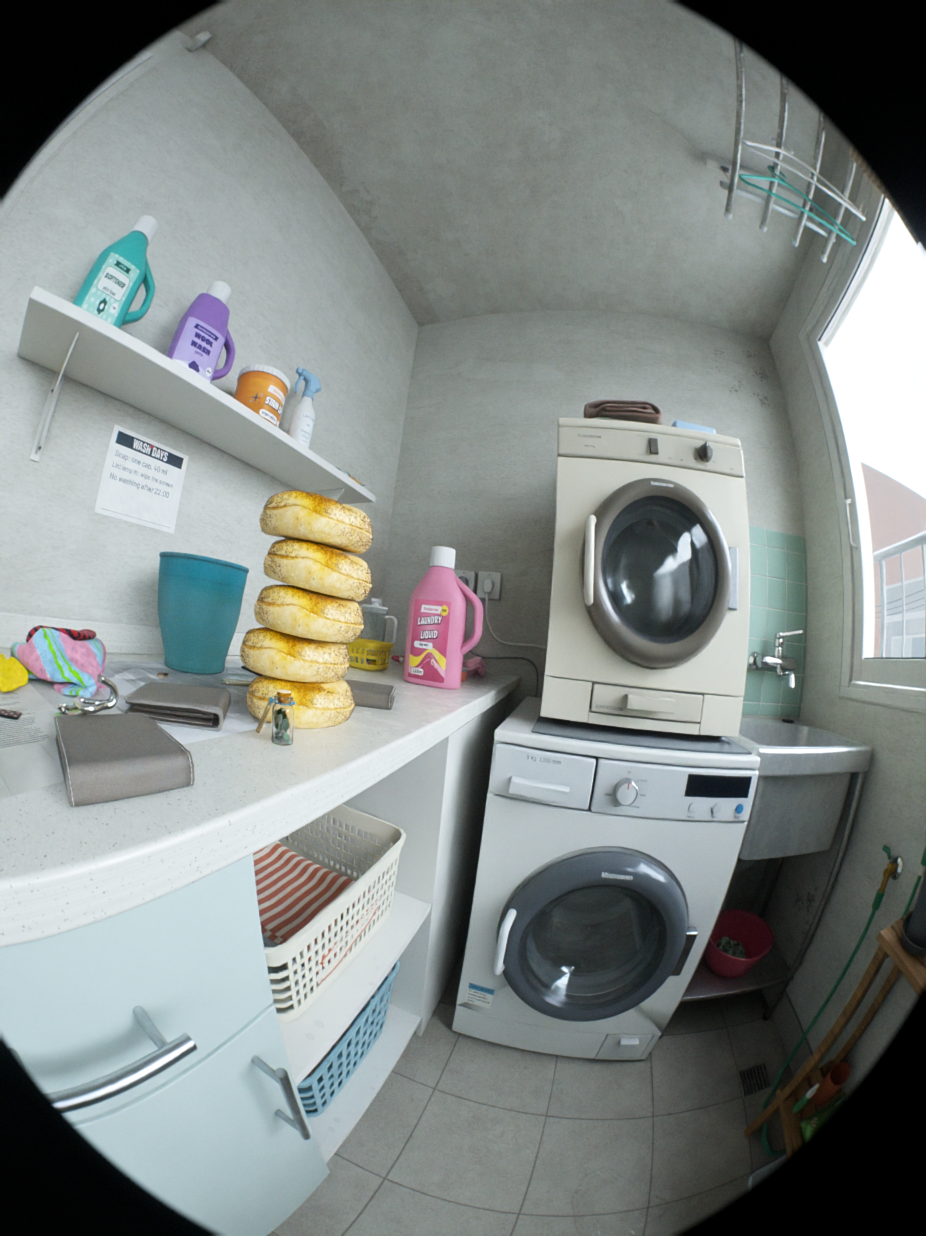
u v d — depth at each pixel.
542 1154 0.292
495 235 0.977
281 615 0.352
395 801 0.720
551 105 0.420
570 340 1.277
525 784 0.669
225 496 0.731
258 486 0.826
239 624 0.814
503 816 0.708
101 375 0.333
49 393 0.263
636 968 0.584
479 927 0.705
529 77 0.338
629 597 0.986
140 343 0.320
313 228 0.768
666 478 0.703
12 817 0.063
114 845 0.104
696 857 0.556
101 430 0.399
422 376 1.506
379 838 0.729
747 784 0.526
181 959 0.135
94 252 0.226
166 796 0.166
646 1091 0.397
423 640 0.816
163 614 0.472
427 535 1.447
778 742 0.835
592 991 0.608
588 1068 0.536
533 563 1.297
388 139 0.593
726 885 0.518
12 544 0.254
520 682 1.289
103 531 0.446
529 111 0.459
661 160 0.469
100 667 0.297
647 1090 0.399
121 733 0.173
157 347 0.466
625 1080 0.459
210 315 0.475
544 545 1.286
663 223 0.702
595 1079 0.493
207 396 0.479
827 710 0.711
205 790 0.192
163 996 0.111
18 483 0.247
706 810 0.557
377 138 0.585
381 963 0.489
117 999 0.077
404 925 0.599
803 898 0.567
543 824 0.679
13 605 0.267
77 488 0.375
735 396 1.021
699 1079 0.353
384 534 1.469
